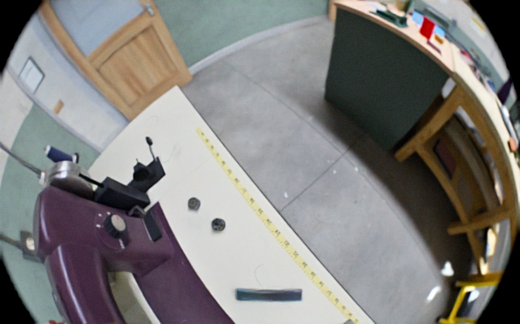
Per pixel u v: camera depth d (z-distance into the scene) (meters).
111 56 0.886
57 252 0.072
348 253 0.846
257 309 0.227
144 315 0.226
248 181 0.325
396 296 0.623
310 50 1.657
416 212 0.826
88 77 0.826
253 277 0.253
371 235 0.857
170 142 0.397
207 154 0.364
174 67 1.451
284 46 1.749
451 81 1.156
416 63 0.448
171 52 1.287
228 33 1.600
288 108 1.327
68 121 0.964
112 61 0.928
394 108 0.765
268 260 0.263
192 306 0.238
